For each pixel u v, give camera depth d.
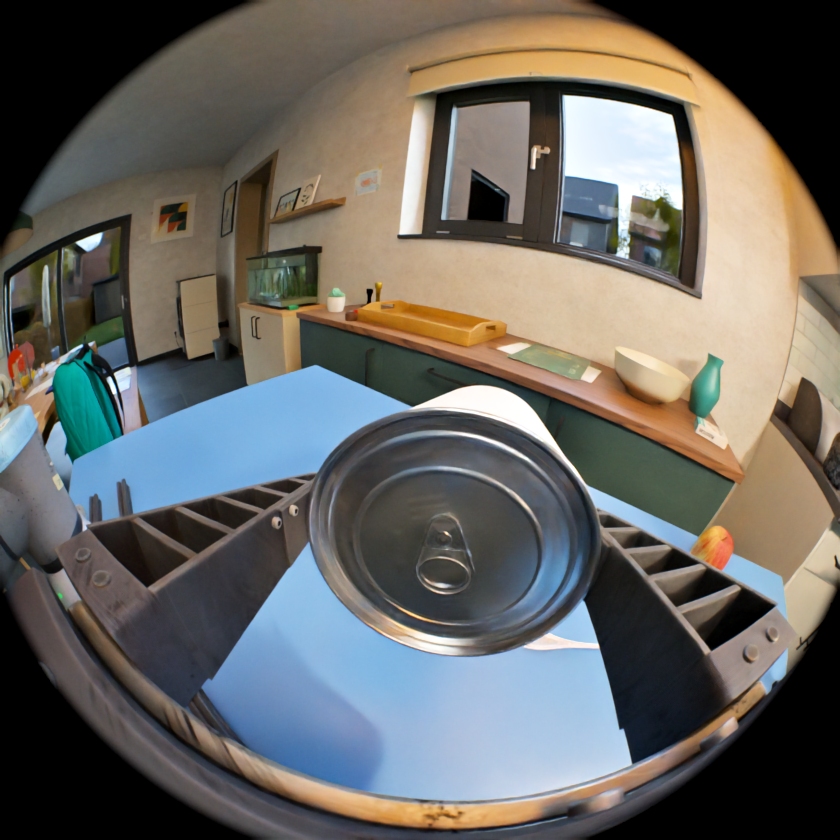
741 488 0.570
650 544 0.057
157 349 2.836
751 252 0.350
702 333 0.613
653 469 0.516
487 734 0.132
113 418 0.650
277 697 0.144
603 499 0.405
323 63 0.774
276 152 1.561
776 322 0.363
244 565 0.051
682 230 0.609
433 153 1.091
